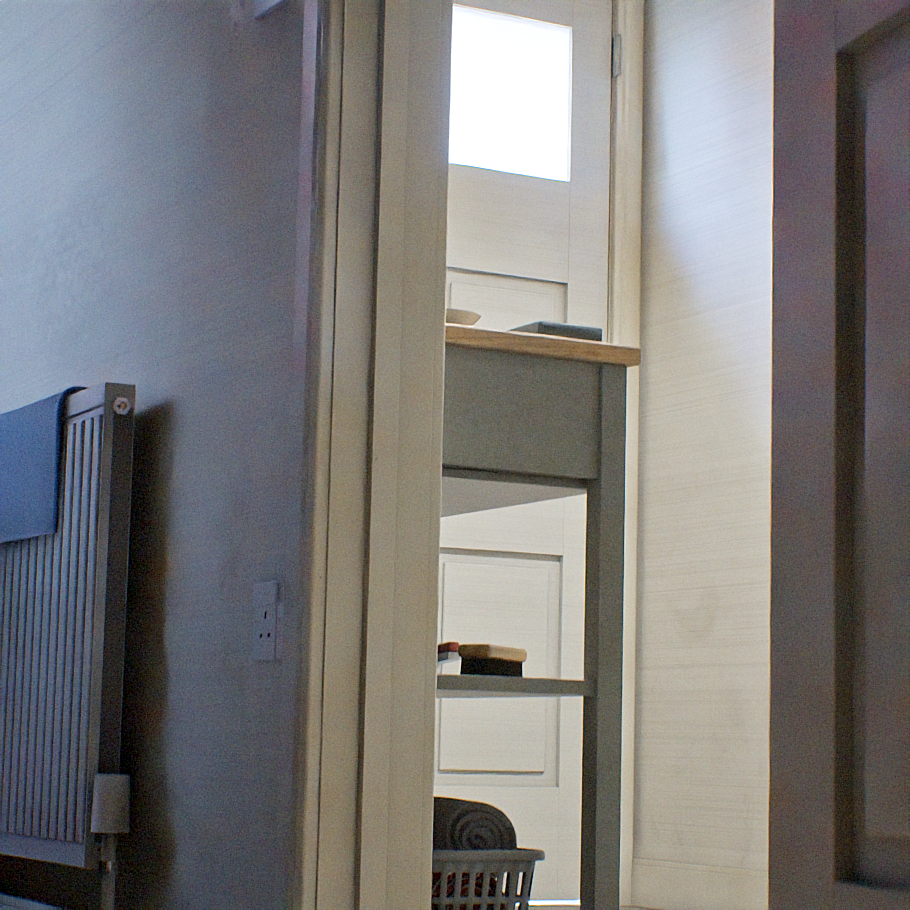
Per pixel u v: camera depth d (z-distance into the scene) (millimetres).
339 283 2416
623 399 2720
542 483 2695
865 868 1419
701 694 4574
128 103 3045
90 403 2871
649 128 4922
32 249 3369
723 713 4502
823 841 1446
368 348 2424
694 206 4742
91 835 2761
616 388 2717
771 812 1524
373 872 2351
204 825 2609
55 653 2911
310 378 2411
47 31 3393
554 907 4591
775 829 1516
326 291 2411
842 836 1435
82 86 3224
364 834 2351
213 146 2759
